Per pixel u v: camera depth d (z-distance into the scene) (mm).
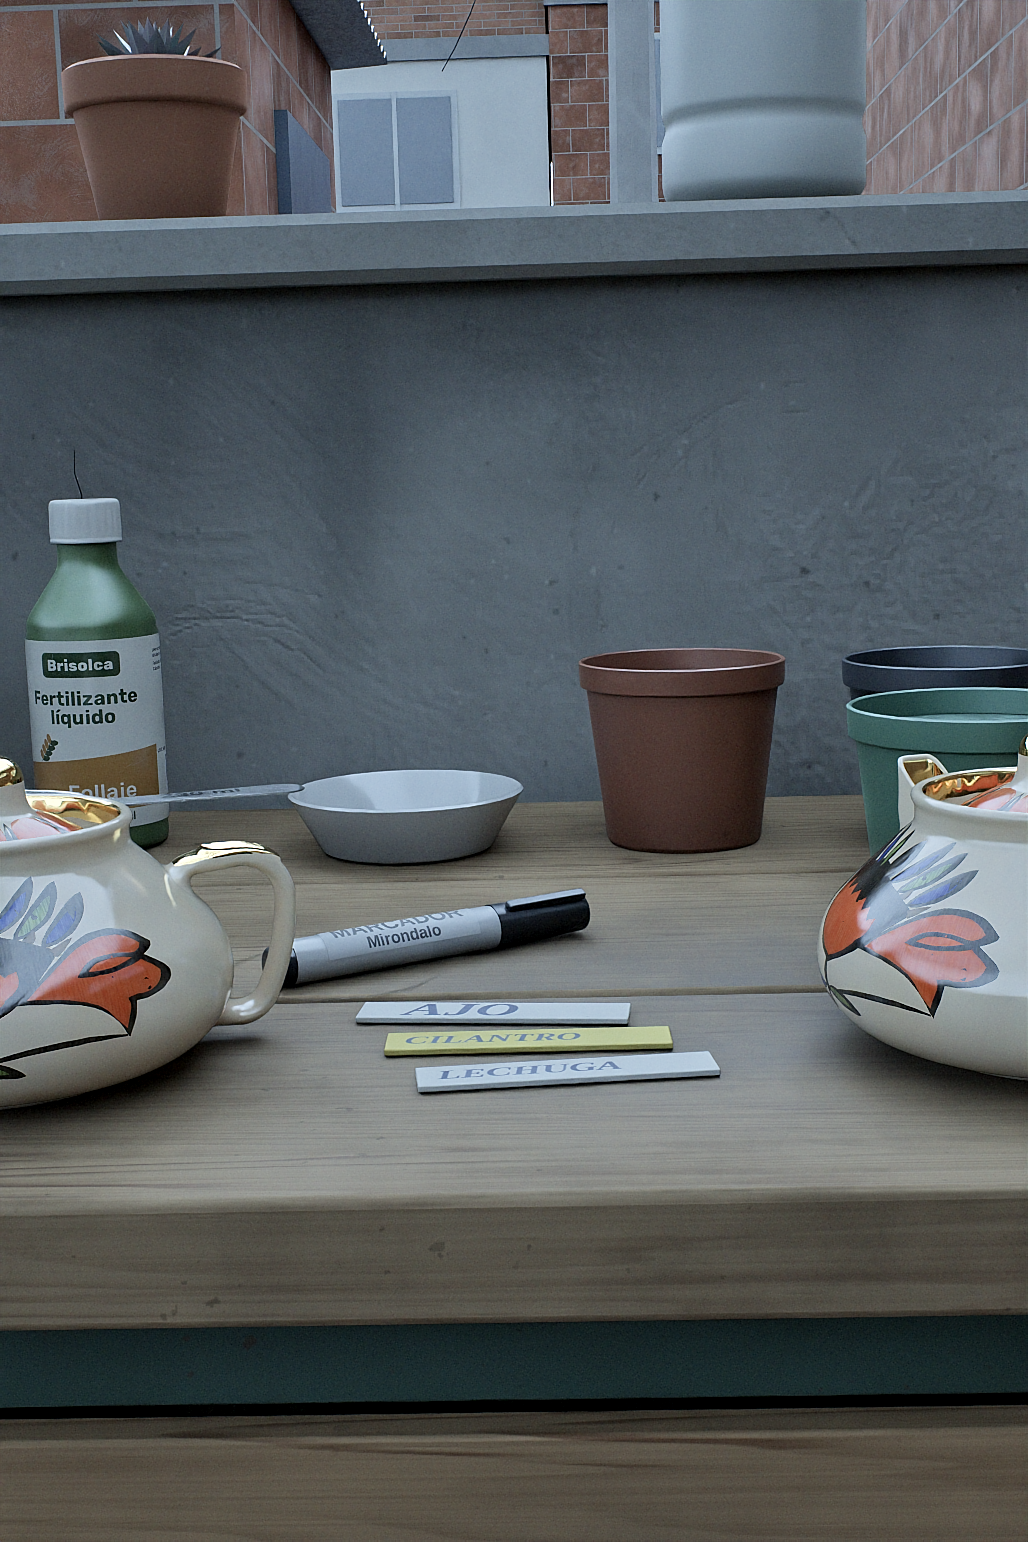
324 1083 602
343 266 1019
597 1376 557
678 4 1052
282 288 1042
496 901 831
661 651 979
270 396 1051
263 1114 576
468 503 1058
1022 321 1035
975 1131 544
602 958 735
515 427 1051
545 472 1054
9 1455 552
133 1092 599
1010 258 1014
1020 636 1061
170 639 1073
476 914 742
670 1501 549
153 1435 554
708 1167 524
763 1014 660
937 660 957
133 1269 514
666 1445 547
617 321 1041
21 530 1067
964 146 6121
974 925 563
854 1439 545
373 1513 552
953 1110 562
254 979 720
